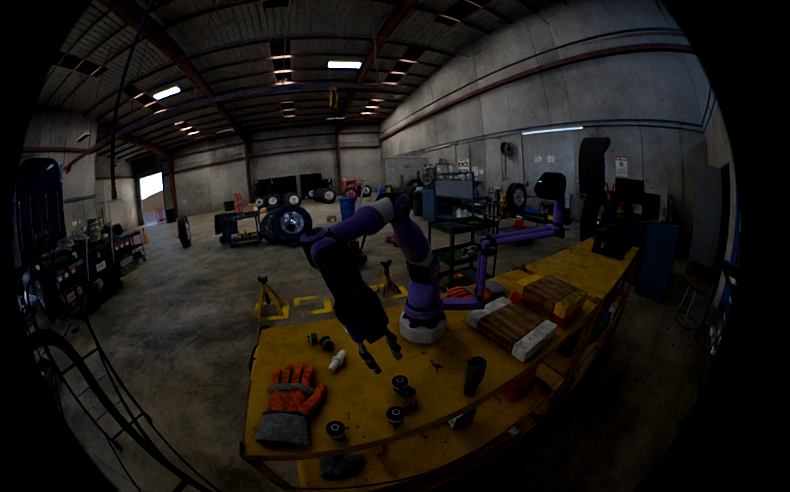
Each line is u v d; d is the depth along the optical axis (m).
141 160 15.152
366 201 14.901
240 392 1.248
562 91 5.017
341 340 0.647
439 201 6.857
